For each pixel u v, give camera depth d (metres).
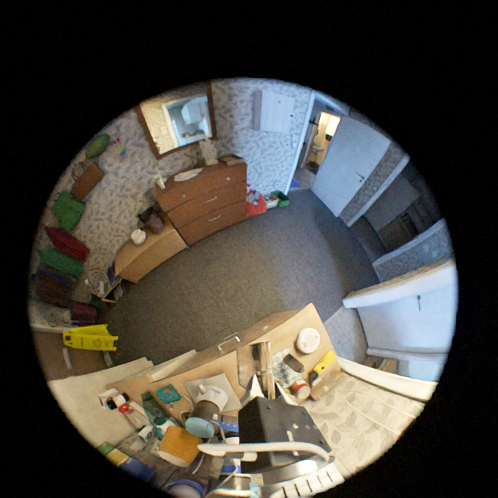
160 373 0.530
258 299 1.306
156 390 0.379
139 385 0.403
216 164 0.682
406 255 0.617
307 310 0.470
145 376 0.420
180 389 0.400
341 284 1.337
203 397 0.328
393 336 0.648
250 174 1.070
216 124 0.331
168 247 1.181
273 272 1.366
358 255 1.439
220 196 0.932
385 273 1.161
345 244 1.472
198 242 1.455
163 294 1.323
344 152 0.522
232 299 1.309
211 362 0.432
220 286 1.337
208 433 0.184
